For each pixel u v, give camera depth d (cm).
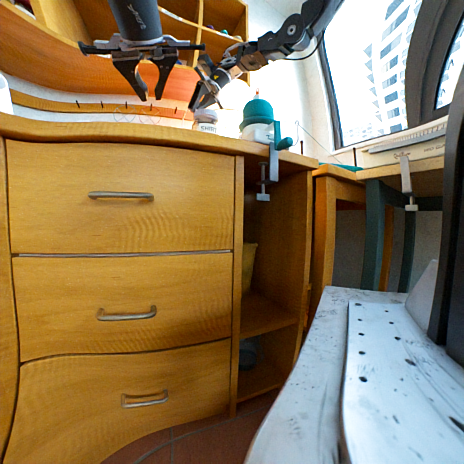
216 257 36.4
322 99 109.3
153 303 31.8
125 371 29.5
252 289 70.6
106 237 28.2
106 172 27.6
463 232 8.8
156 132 28.6
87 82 57.7
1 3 39.5
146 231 30.9
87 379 26.2
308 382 10.0
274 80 107.2
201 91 45.2
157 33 17.0
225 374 38.7
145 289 31.2
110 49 18.0
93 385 26.6
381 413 6.4
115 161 28.0
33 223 22.6
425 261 59.2
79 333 26.1
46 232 23.7
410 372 8.2
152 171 30.7
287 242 52.7
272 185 59.1
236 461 29.9
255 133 35.9
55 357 24.1
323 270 50.4
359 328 14.3
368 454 5.3
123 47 17.0
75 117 64.4
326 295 25.5
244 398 42.9
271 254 59.9
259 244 66.7
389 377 8.0
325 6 26.5
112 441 30.7
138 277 30.6
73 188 25.4
